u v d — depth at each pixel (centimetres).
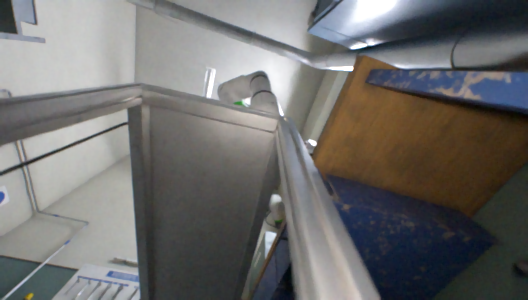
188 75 308.5
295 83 313.3
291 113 333.8
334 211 18.0
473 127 58.9
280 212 128.2
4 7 114.9
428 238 58.4
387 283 67.6
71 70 205.8
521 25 45.5
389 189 68.5
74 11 192.1
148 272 70.9
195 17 224.0
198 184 58.8
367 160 63.7
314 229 15.3
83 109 30.9
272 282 72.6
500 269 63.6
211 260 73.1
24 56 163.0
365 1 76.2
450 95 28.6
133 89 40.9
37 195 207.5
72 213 225.4
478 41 53.8
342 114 57.3
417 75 35.7
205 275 76.8
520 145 61.4
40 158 31.5
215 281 78.4
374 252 61.0
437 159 63.5
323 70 305.1
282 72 306.4
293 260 16.1
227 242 69.1
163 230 66.7
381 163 64.2
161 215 63.9
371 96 55.1
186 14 222.8
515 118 57.7
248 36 231.9
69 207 230.7
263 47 238.9
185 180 58.2
